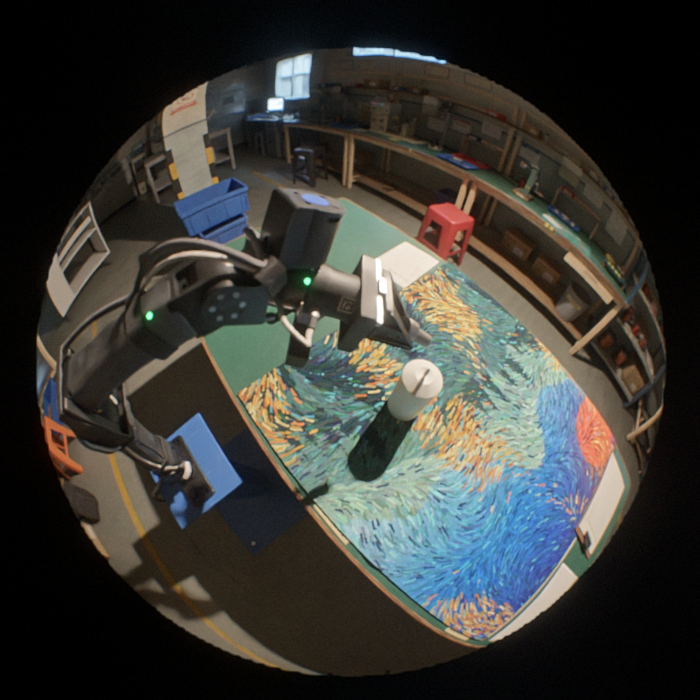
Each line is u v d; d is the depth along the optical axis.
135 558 0.743
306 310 0.269
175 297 0.175
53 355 1.298
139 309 0.172
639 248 0.771
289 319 0.650
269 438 0.498
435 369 0.433
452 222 1.501
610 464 0.457
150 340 0.181
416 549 0.401
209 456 0.548
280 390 0.550
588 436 0.513
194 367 1.379
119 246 2.093
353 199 2.431
